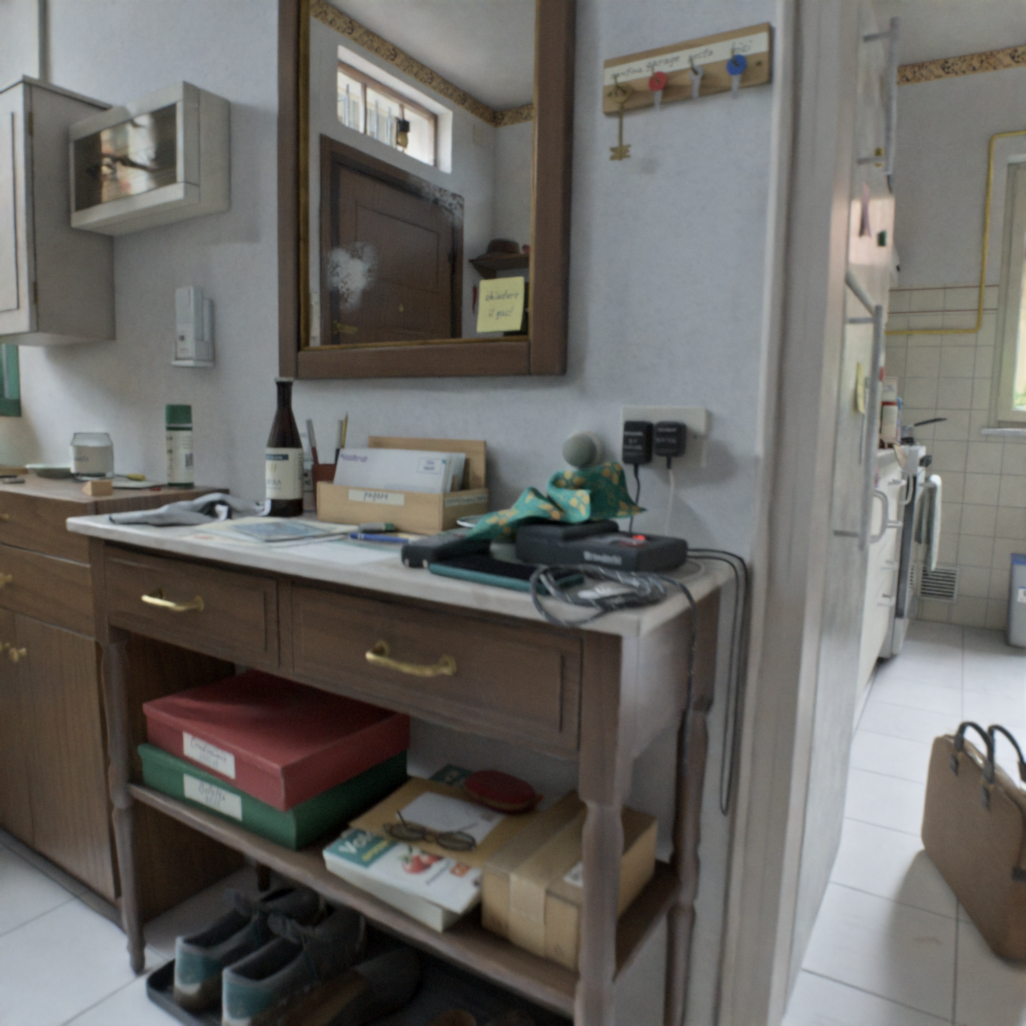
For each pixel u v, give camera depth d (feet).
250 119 4.407
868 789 6.390
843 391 3.341
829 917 4.685
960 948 4.376
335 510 3.741
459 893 2.816
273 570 3.021
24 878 4.850
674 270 3.137
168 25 4.741
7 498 4.472
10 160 4.778
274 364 4.491
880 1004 3.942
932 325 11.602
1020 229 11.080
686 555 2.811
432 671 2.485
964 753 4.940
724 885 3.286
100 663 4.115
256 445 4.648
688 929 3.225
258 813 3.423
